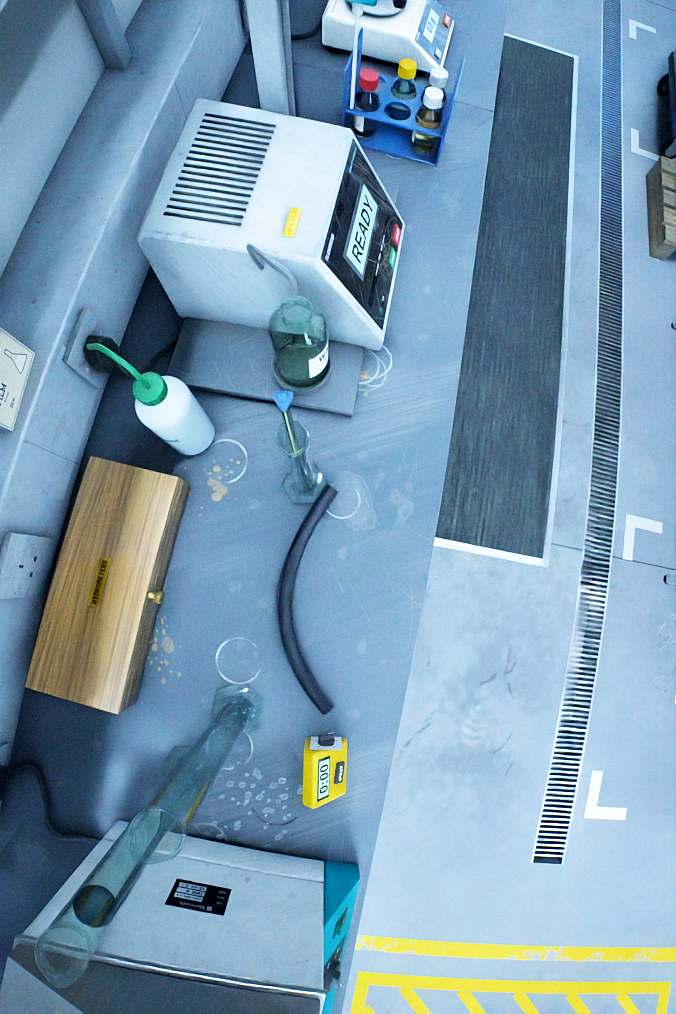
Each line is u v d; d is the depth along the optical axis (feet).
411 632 1.915
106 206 1.617
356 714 1.839
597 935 4.495
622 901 4.585
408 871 4.419
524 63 6.421
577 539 5.189
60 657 1.580
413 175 2.291
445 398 2.092
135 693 1.719
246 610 1.857
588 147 6.258
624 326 5.754
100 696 1.576
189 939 1.162
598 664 4.989
